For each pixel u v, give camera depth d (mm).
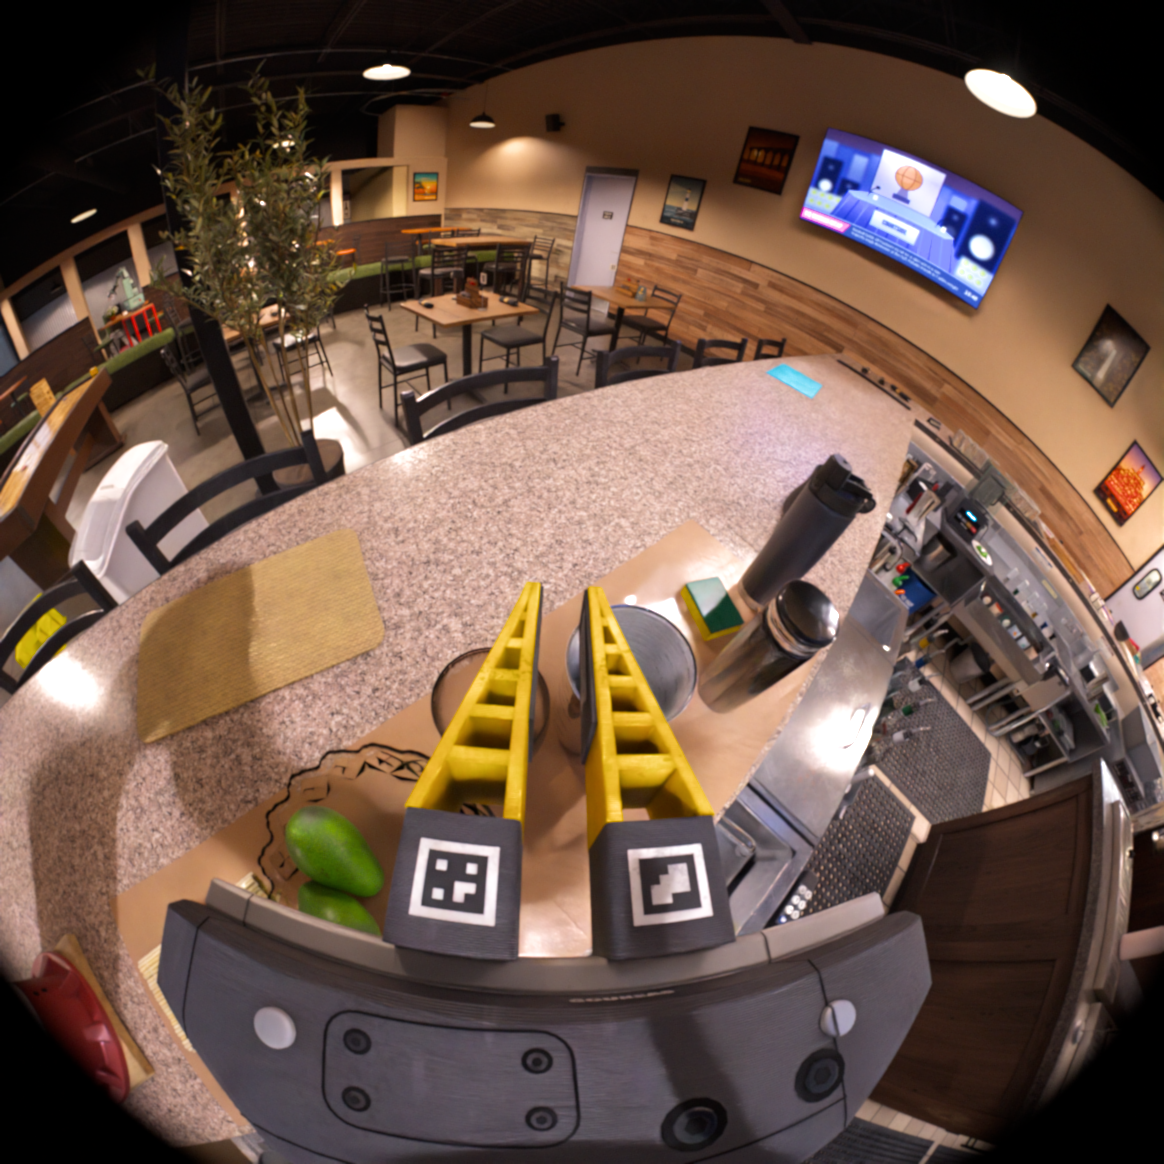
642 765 62
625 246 3976
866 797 1317
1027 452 1887
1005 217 931
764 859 626
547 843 305
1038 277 1060
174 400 2451
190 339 2673
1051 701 1155
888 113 1052
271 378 2772
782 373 1323
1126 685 806
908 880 1012
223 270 642
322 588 423
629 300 2958
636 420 797
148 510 1027
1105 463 1218
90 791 168
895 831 1203
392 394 2698
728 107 1940
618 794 56
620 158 3131
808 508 386
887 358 2628
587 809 72
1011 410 1874
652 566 539
